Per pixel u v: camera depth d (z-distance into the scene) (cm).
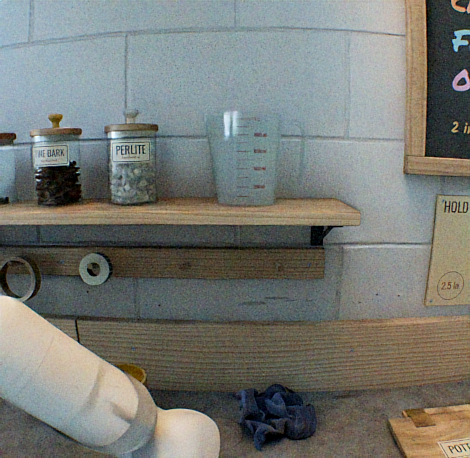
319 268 73.4
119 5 65.1
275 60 67.2
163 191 72.9
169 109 69.5
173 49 67.0
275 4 64.8
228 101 69.0
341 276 76.0
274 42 66.4
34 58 67.4
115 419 31.2
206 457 36.7
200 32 66.2
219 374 78.7
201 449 36.6
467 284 74.8
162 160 71.6
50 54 67.2
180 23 65.9
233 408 73.9
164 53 67.2
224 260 73.4
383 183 71.8
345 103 68.6
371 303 77.2
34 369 27.8
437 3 62.4
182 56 67.3
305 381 78.7
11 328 27.5
